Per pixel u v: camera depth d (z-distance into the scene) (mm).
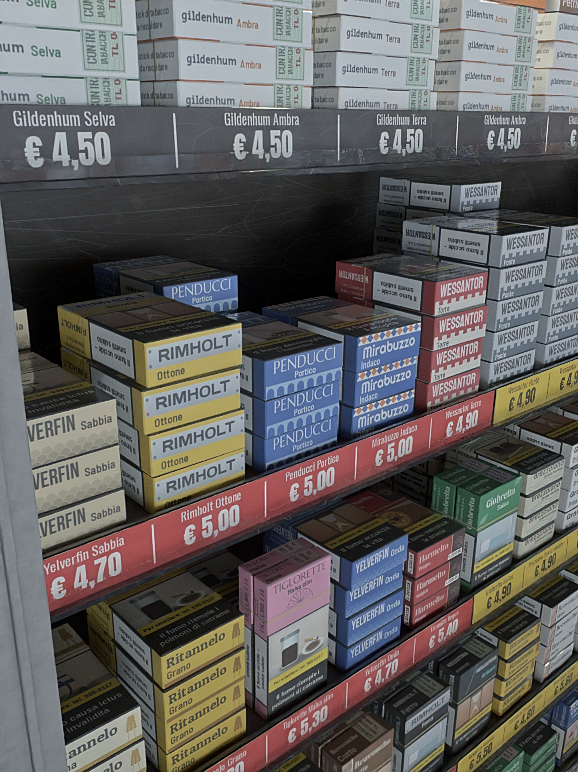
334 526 517
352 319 460
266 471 406
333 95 373
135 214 567
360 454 440
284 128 342
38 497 319
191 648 405
